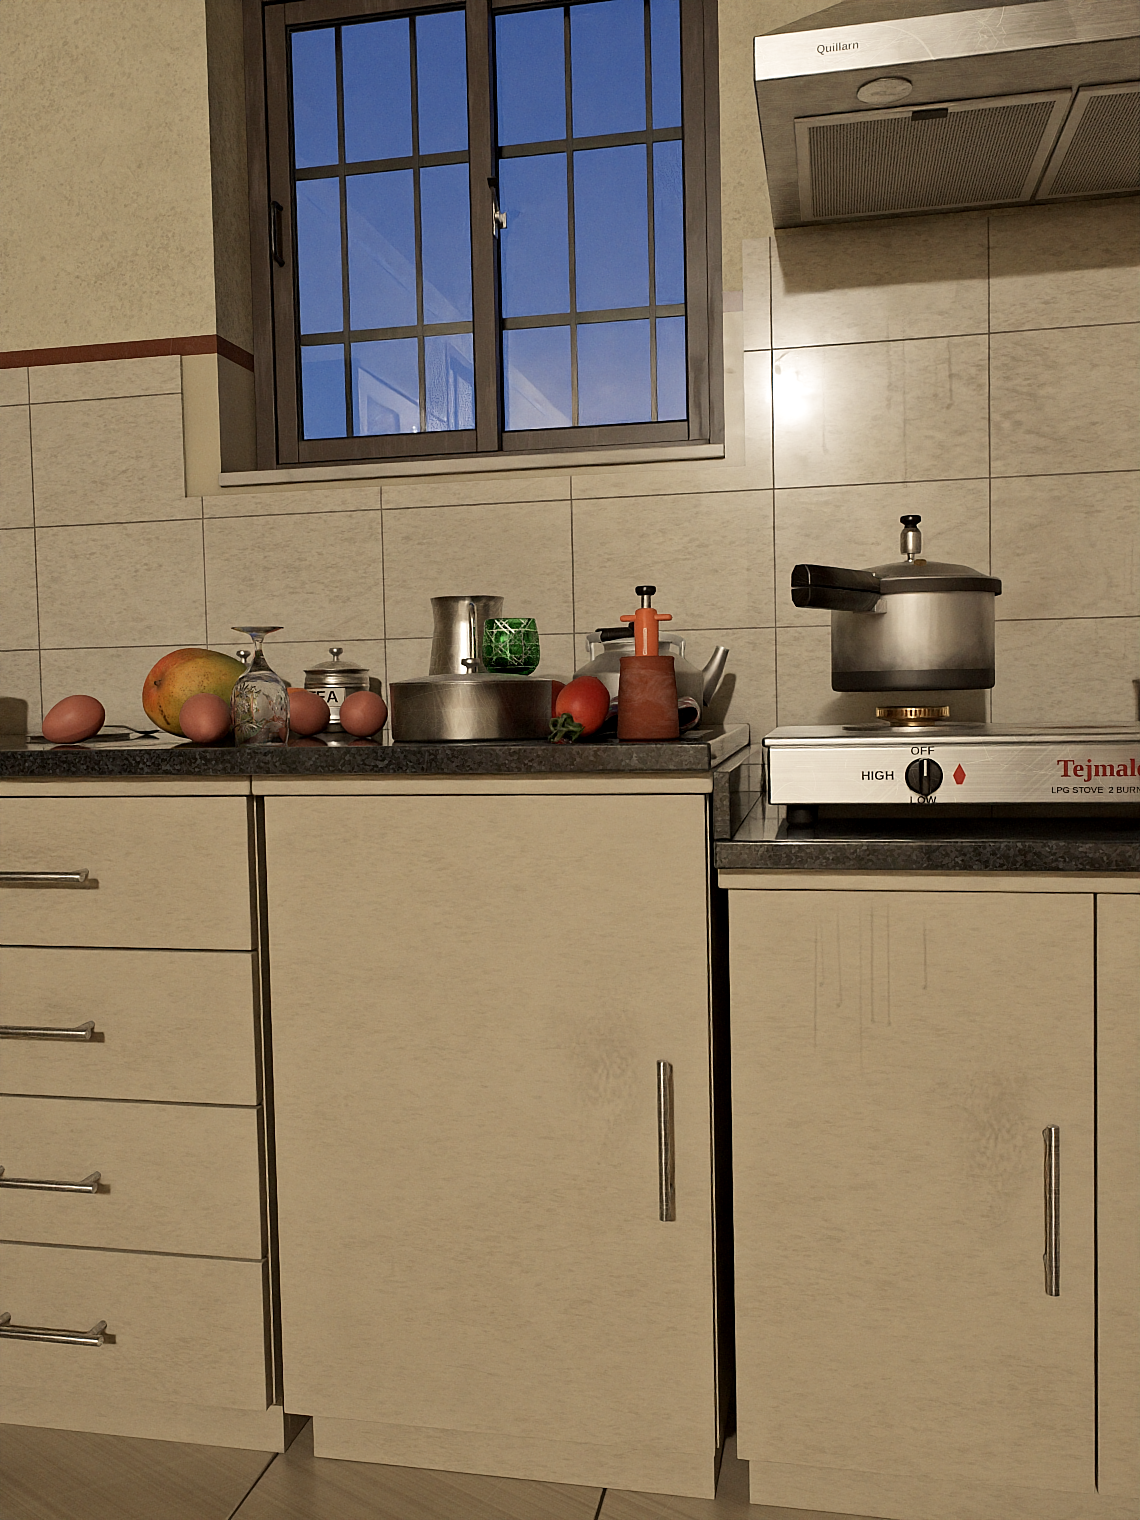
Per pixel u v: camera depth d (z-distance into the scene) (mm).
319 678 1865
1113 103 1428
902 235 1788
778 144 1532
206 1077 1465
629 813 1350
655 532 1879
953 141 1519
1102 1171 1272
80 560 2069
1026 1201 1288
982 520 1785
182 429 2022
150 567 2045
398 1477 1485
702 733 1499
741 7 1824
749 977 1333
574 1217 1385
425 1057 1410
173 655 1629
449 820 1390
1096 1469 1295
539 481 1910
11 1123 1520
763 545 1848
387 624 1969
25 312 2075
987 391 1776
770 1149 1338
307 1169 1445
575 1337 1391
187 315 2019
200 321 2015
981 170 1608
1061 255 1747
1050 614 1774
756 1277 1348
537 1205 1392
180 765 1405
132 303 2037
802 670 1846
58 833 1487
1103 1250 1275
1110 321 1739
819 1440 1343
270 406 2136
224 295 2039
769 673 1856
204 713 1456
